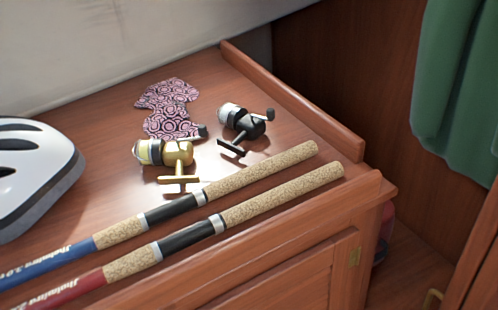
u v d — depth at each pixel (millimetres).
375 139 1294
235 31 1059
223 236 532
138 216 538
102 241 516
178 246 504
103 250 529
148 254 489
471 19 790
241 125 686
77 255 507
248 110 775
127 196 607
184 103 800
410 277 1175
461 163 949
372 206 576
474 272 487
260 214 559
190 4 909
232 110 697
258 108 778
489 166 893
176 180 599
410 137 1152
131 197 605
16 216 542
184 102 816
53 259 498
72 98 842
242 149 640
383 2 1063
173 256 513
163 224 557
